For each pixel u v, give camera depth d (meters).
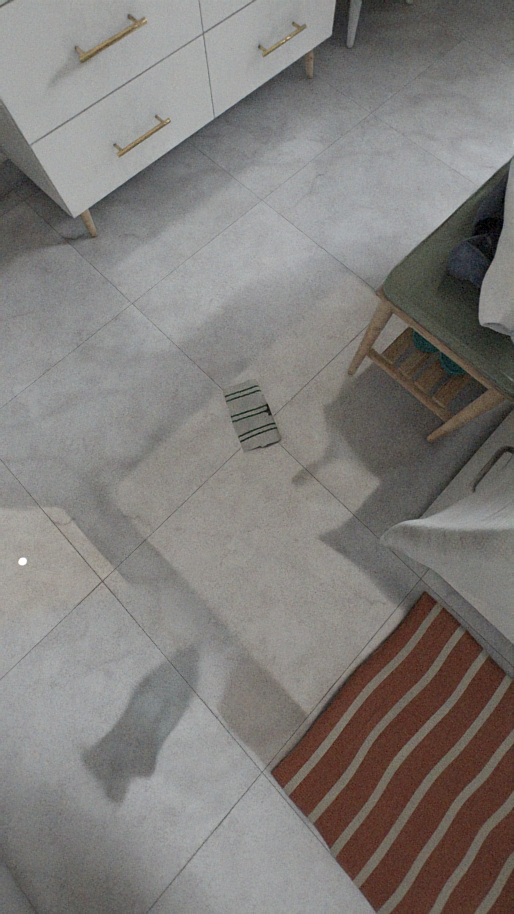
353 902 0.813
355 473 1.066
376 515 1.035
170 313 1.203
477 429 1.103
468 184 1.351
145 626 0.957
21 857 0.831
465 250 0.626
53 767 0.876
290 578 0.990
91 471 1.064
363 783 0.861
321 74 1.500
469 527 0.465
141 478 1.059
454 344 0.707
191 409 1.115
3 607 0.967
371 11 1.604
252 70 1.230
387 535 0.581
